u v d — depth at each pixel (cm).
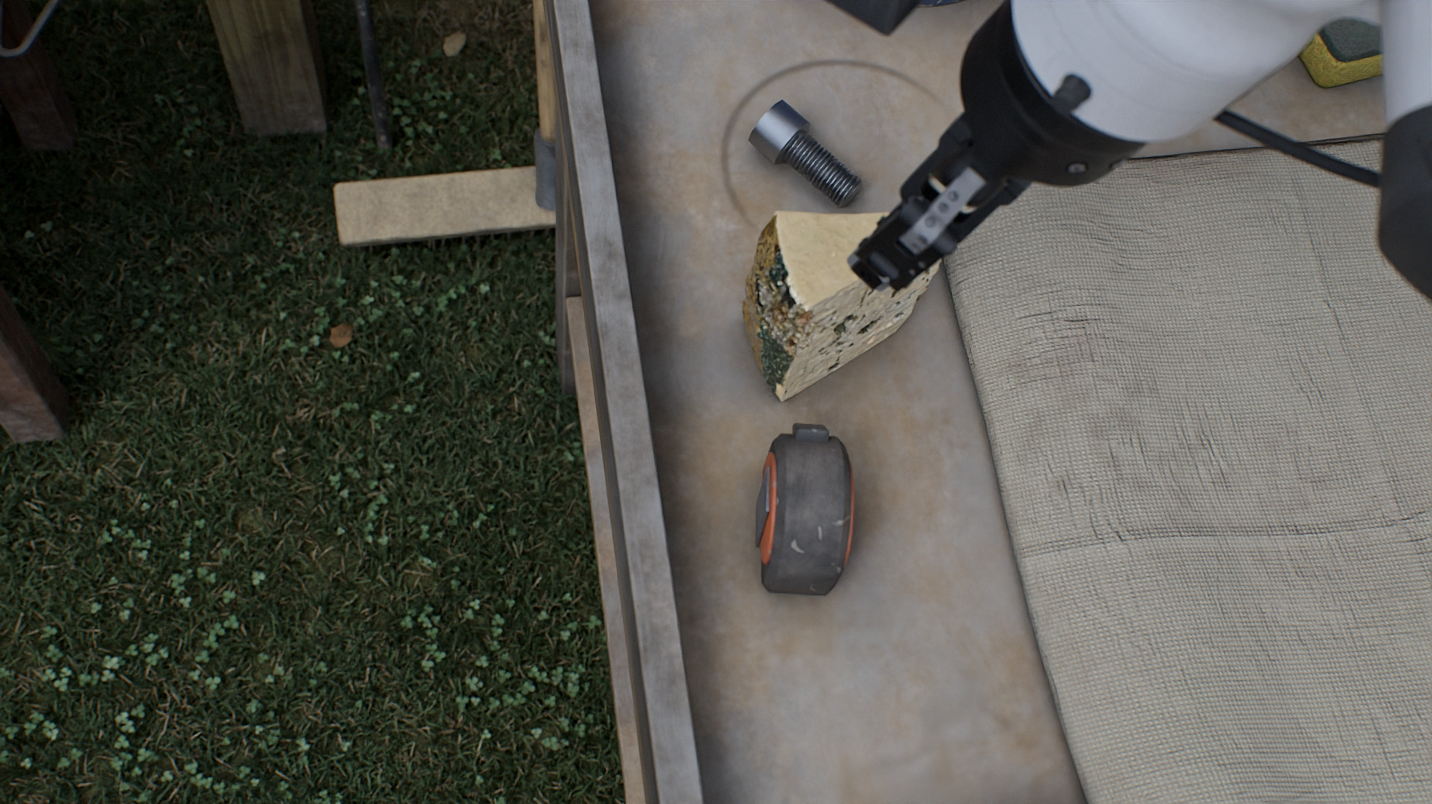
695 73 94.6
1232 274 90.5
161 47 187.7
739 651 78.7
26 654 155.6
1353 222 93.2
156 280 173.8
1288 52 52.6
